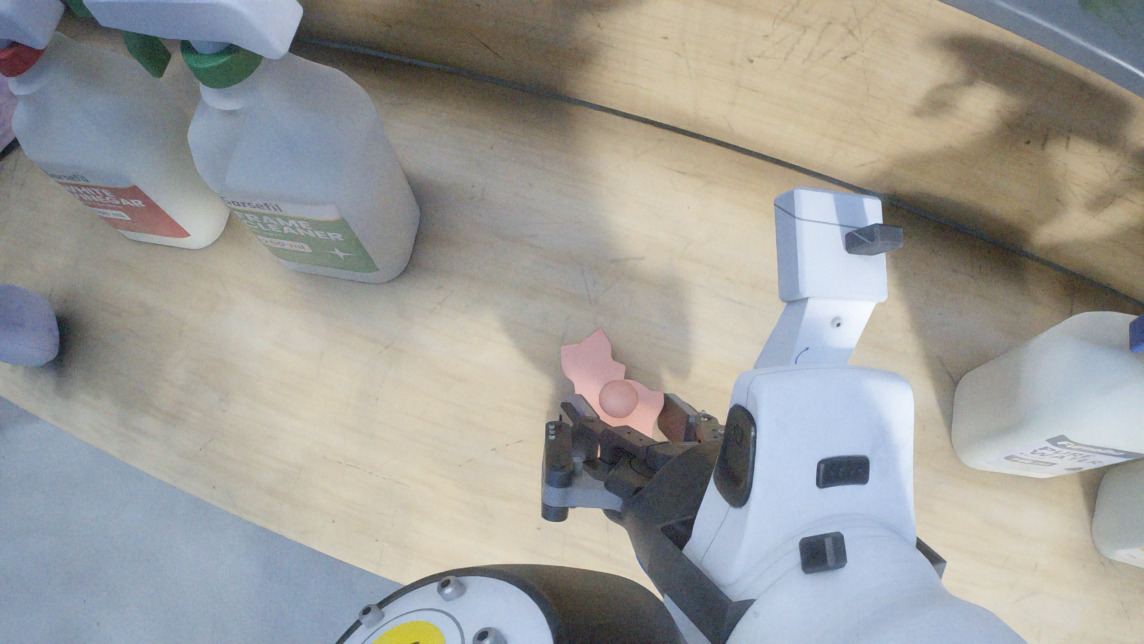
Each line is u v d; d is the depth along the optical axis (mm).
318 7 505
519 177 520
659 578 271
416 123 531
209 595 1042
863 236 245
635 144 526
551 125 529
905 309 498
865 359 490
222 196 387
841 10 362
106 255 510
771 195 517
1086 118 354
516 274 504
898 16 349
